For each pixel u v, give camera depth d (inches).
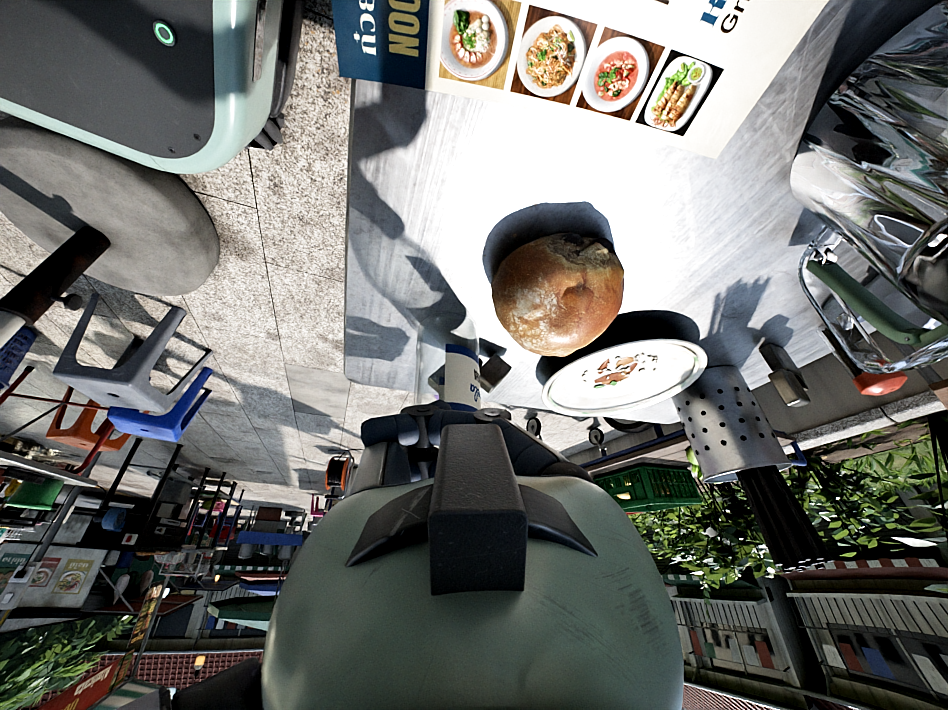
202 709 7.52
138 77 11.60
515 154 6.30
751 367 14.41
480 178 6.73
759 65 4.71
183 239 25.73
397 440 5.15
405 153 6.25
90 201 21.69
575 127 5.84
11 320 18.35
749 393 13.33
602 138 6.00
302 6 15.23
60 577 172.73
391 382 14.91
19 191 20.48
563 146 6.15
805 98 5.13
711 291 9.83
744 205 7.16
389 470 4.15
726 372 13.89
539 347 8.46
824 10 4.08
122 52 10.83
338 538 2.39
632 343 10.68
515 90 5.25
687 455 42.37
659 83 5.08
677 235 7.99
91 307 35.03
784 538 9.95
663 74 4.96
